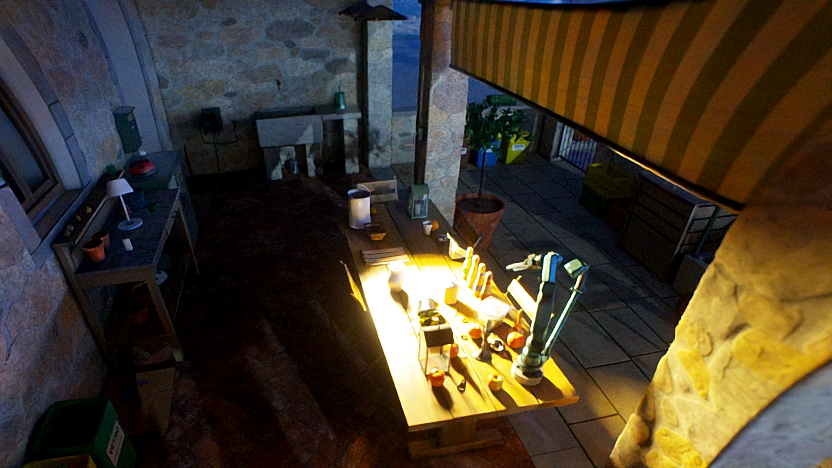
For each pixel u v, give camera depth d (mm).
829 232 1086
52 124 2977
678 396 1527
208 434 2901
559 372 2229
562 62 2084
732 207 1374
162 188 3956
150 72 5378
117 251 3025
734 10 1385
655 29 1581
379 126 6331
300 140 6065
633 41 1664
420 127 3891
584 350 3480
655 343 3526
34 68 2862
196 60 5628
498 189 5990
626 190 5108
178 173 4425
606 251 4684
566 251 4676
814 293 1115
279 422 2967
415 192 3480
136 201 3577
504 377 2207
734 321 1274
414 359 2316
